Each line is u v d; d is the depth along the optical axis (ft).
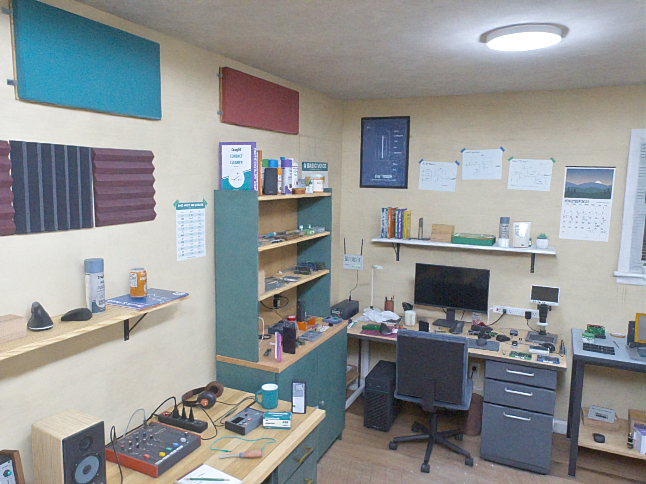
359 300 13.676
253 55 8.381
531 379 9.885
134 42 6.508
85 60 5.863
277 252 10.482
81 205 6.095
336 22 6.512
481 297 11.665
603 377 11.334
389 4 5.804
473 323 12.065
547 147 11.295
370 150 13.033
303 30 6.894
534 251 10.890
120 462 6.072
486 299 11.618
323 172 12.441
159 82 6.957
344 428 11.873
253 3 5.845
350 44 7.584
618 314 11.066
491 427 10.326
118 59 6.294
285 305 10.278
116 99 6.306
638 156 10.561
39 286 5.704
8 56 5.215
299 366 8.969
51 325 5.381
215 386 7.921
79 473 5.273
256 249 8.184
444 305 12.087
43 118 5.610
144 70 6.694
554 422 11.844
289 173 9.272
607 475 10.179
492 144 11.781
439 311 12.765
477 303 11.722
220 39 7.425
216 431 6.896
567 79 9.992
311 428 7.172
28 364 5.649
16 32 5.173
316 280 11.157
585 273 11.252
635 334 9.928
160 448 6.211
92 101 5.987
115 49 6.242
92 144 6.219
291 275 10.288
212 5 5.939
